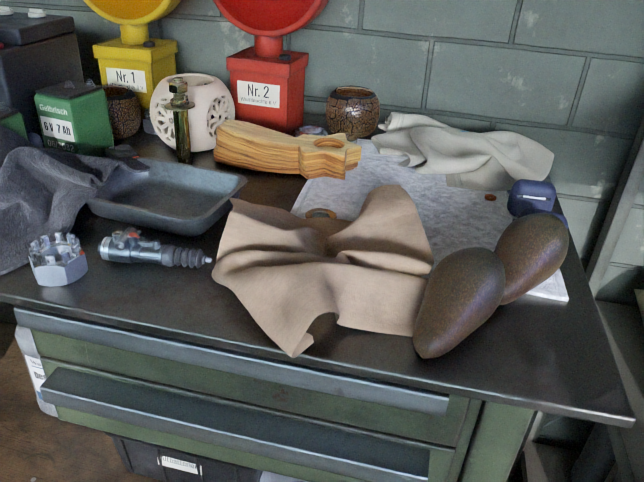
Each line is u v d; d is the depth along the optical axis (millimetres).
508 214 654
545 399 402
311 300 410
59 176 589
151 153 778
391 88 938
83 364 586
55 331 515
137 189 671
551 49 847
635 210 945
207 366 489
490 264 436
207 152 791
